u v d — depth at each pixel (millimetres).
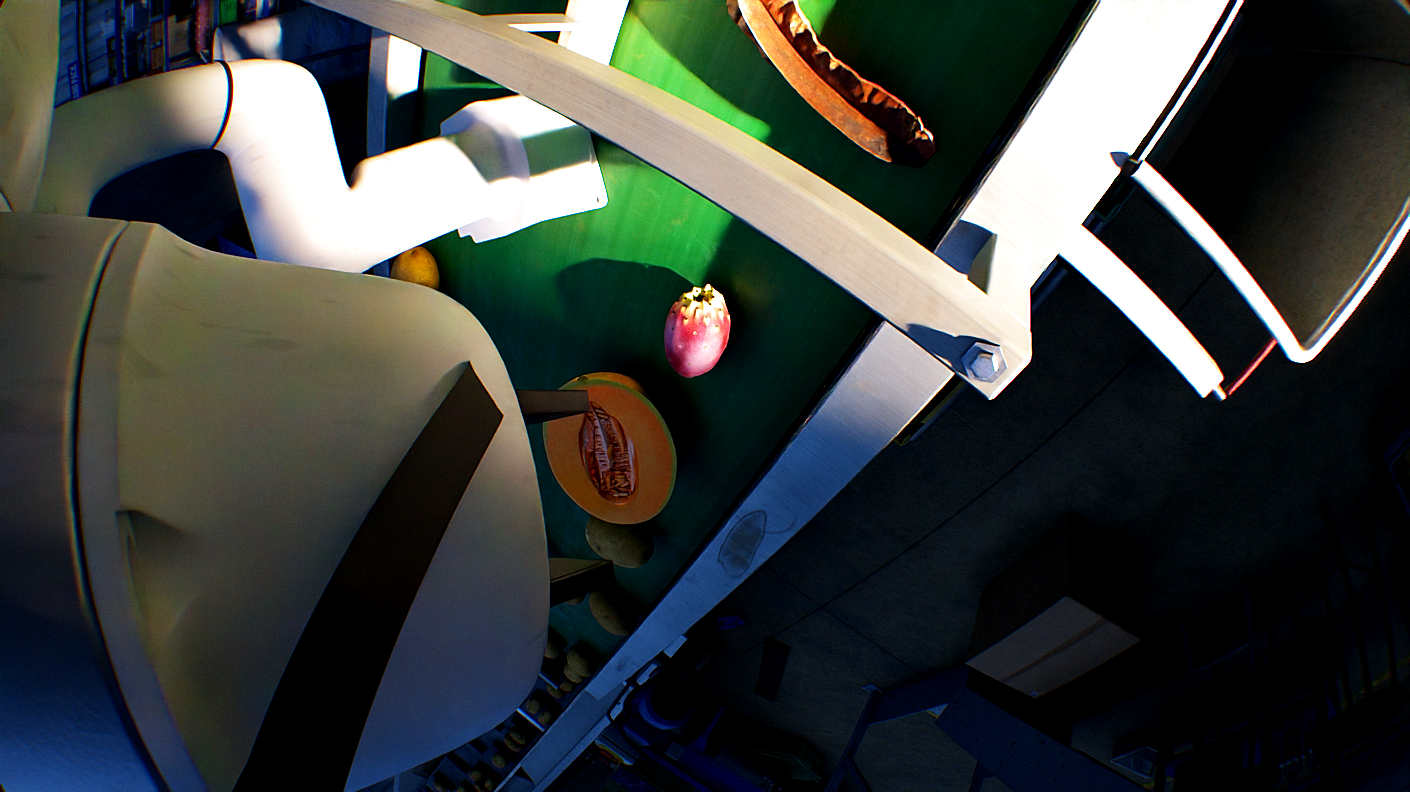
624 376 490
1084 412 1065
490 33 191
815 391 428
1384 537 537
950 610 1644
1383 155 86
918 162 269
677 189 392
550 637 1271
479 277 596
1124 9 144
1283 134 198
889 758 2563
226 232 1173
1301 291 169
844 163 316
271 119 195
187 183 1073
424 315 60
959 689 1643
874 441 361
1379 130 85
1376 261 102
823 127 309
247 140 191
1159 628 1188
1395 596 499
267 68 176
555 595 80
